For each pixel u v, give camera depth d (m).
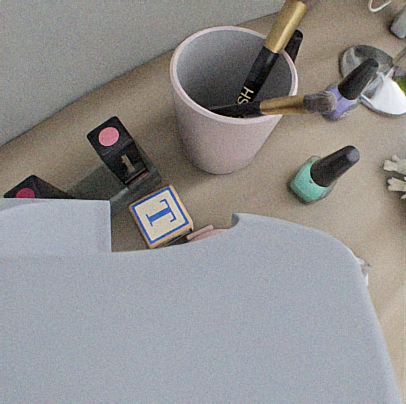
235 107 0.144
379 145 0.264
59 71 0.171
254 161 0.227
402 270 0.238
